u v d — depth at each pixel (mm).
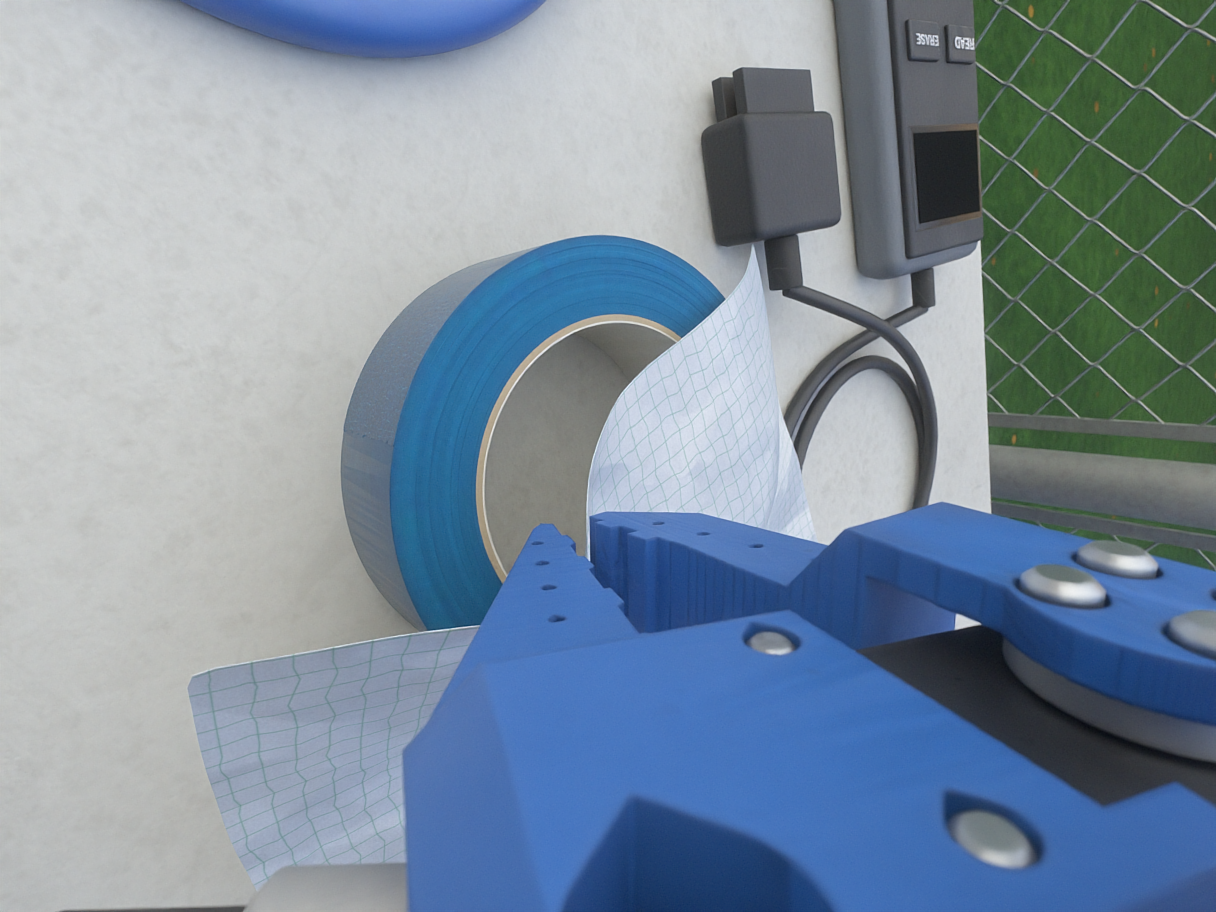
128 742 137
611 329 177
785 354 256
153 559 137
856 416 289
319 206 150
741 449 182
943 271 323
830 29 254
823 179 225
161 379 135
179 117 133
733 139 206
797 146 215
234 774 101
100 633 133
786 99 216
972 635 60
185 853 146
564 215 190
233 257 141
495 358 141
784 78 215
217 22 135
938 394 331
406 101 160
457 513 139
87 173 125
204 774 147
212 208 138
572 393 197
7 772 126
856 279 279
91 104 124
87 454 129
